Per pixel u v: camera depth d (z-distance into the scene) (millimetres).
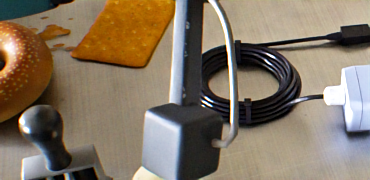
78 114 495
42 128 367
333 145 497
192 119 227
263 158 482
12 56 487
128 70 532
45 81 490
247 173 471
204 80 521
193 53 251
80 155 411
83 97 507
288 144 494
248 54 544
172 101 240
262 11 600
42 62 490
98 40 547
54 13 571
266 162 480
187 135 223
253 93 527
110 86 518
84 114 495
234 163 476
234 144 489
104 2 587
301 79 543
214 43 564
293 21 594
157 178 411
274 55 539
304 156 487
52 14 569
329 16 604
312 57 563
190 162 228
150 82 525
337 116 518
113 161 468
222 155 480
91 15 573
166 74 532
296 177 473
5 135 475
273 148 490
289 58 560
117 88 517
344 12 611
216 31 575
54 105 499
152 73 532
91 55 534
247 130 499
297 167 479
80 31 558
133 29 560
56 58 533
